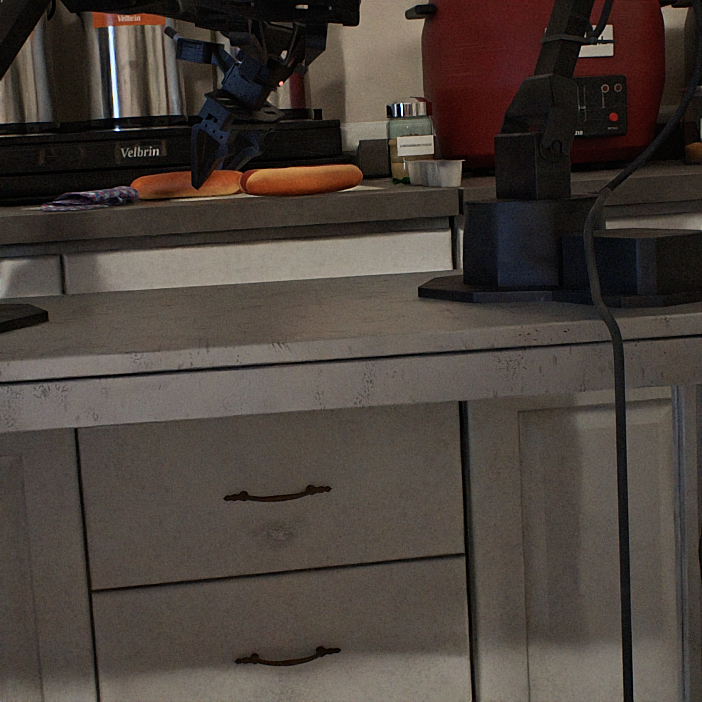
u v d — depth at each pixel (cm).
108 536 156.7
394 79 221.8
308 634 161.9
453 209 154.8
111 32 191.5
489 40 187.0
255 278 155.4
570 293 116.1
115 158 192.4
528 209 121.6
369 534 161.4
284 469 158.8
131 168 209.6
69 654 157.8
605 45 185.1
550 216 121.4
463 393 105.0
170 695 160.3
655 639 168.7
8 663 157.0
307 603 161.4
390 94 222.0
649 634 168.5
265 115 167.6
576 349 105.3
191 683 160.5
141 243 155.1
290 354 103.2
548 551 165.1
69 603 157.1
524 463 163.8
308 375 103.7
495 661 165.9
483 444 162.1
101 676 158.8
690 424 152.6
